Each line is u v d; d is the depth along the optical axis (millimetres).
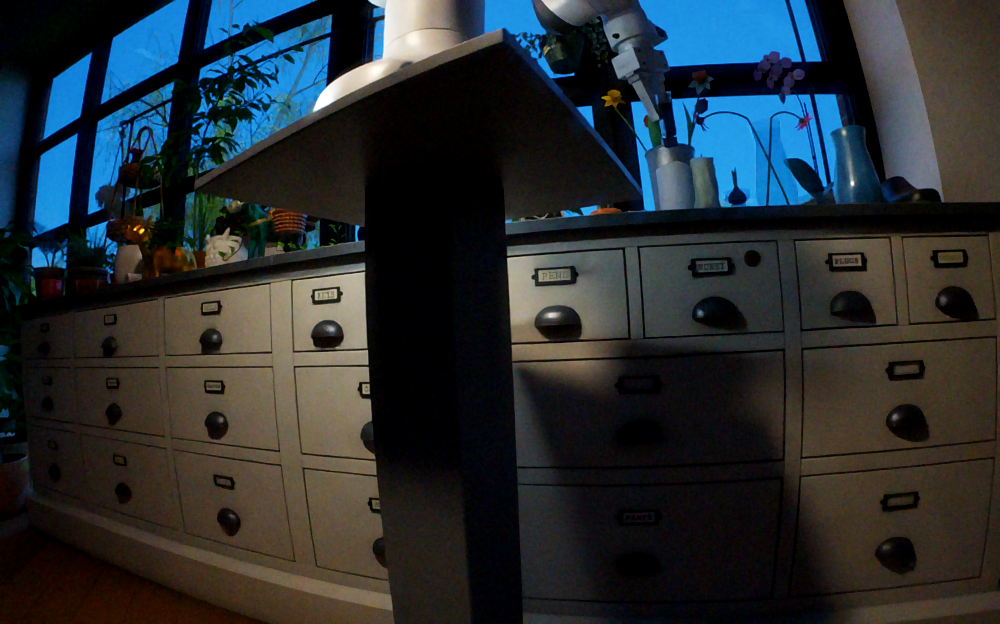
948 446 589
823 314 657
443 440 376
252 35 1609
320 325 871
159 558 1015
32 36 1887
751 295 690
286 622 896
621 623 725
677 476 718
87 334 1137
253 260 907
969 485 575
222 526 977
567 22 720
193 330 995
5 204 2095
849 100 1065
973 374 579
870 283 634
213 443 985
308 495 903
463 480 369
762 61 872
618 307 747
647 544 728
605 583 745
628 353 742
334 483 885
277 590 900
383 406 409
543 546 775
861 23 977
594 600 750
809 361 663
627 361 743
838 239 664
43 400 1201
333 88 334
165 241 1154
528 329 785
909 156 903
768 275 682
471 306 395
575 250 766
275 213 974
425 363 384
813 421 659
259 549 946
